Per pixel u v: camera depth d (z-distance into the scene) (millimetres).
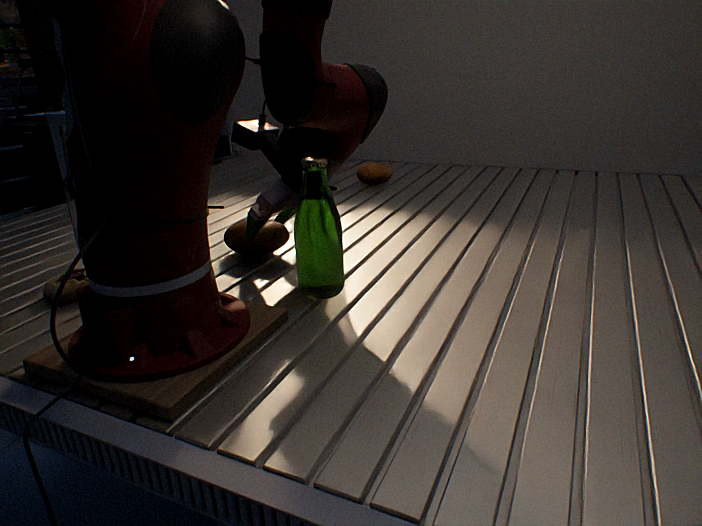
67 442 515
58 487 1147
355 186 1359
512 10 1355
